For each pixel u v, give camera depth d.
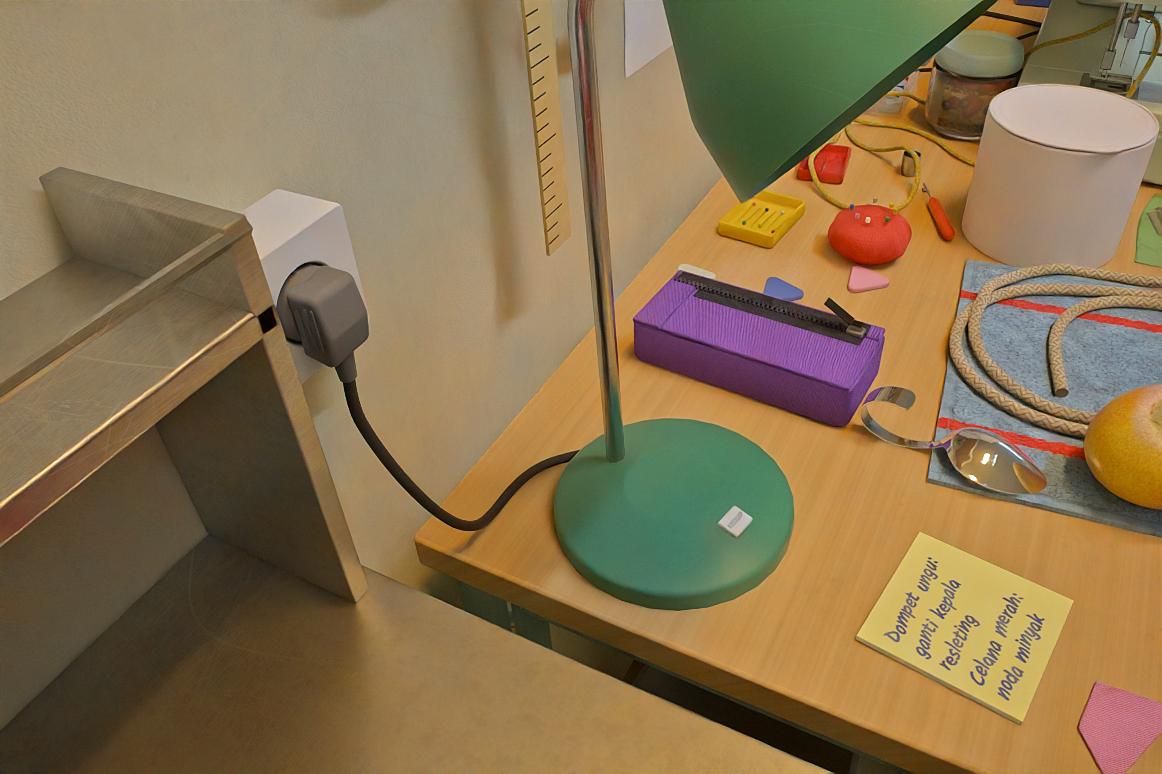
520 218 0.644
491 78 0.565
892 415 0.630
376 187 0.497
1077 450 0.587
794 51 0.284
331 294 0.401
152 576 0.427
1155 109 0.814
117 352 0.292
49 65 0.319
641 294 0.761
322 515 0.371
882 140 0.958
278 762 0.351
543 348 0.732
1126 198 0.714
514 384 0.704
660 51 0.774
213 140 0.392
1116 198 0.708
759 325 0.653
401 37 0.481
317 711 0.368
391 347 0.549
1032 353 0.665
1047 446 0.592
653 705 0.362
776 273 0.774
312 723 0.364
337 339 0.407
